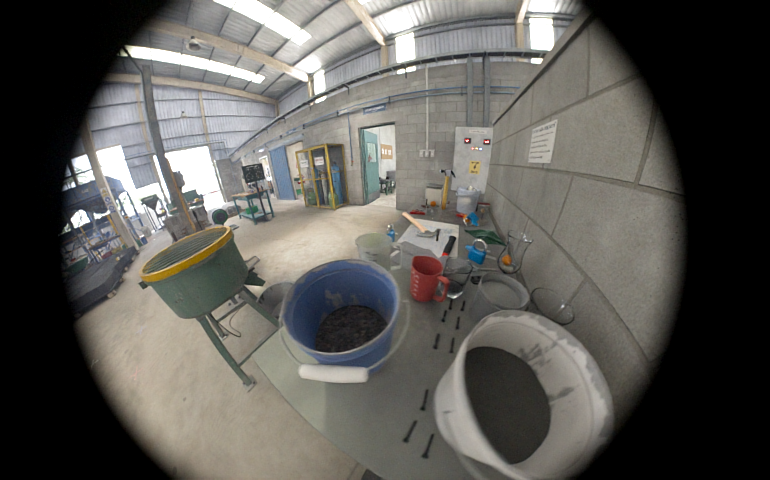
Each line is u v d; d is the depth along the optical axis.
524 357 0.170
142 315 0.862
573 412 0.063
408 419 0.182
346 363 0.178
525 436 0.080
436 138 2.658
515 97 0.532
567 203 0.263
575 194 0.232
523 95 0.462
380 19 3.604
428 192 1.277
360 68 6.061
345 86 2.806
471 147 2.237
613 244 0.125
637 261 0.078
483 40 3.218
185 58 2.767
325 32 4.148
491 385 0.149
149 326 0.788
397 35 4.372
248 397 0.598
